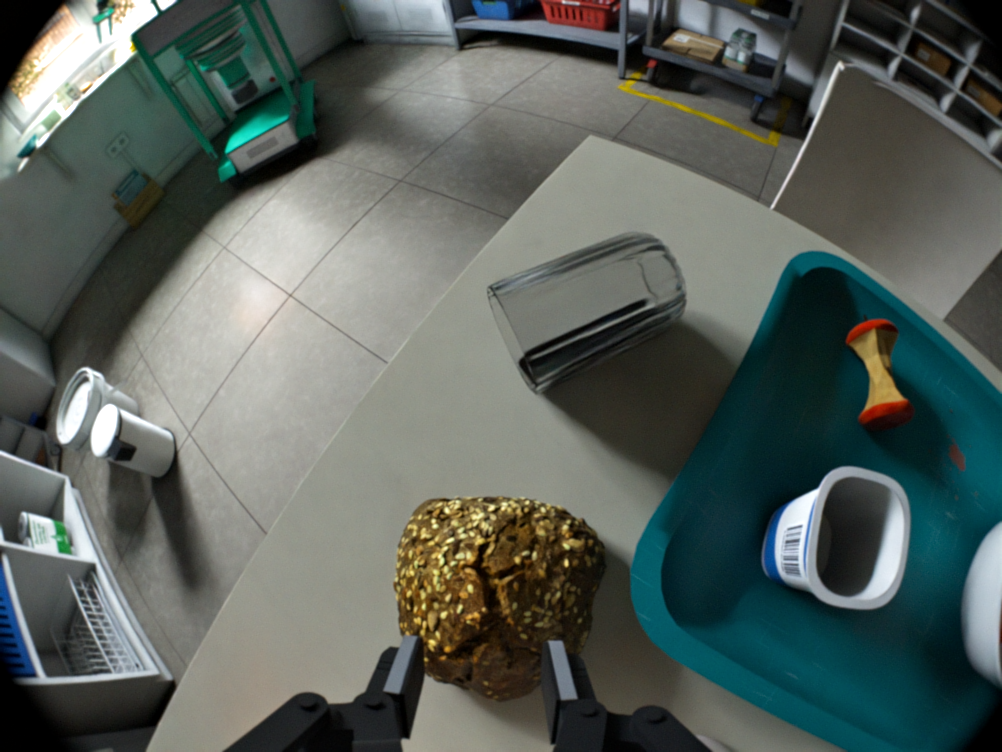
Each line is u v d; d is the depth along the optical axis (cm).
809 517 15.0
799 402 22.6
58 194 124.3
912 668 13.9
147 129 157.8
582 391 25.0
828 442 21.3
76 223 144.3
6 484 72.2
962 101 82.6
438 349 27.3
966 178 29.3
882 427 19.7
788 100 152.5
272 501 100.2
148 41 80.4
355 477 24.4
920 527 17.8
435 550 18.7
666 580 18.8
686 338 25.7
